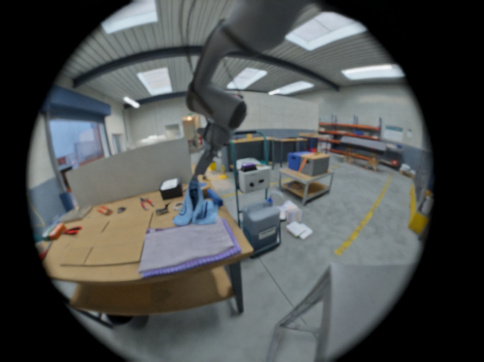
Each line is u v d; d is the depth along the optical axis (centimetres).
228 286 49.6
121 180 65.9
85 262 21.8
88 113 209.1
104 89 252.1
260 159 384.7
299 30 159.7
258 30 11.5
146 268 24.9
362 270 15.9
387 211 113.0
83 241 30.0
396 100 181.6
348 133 431.1
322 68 295.8
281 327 43.0
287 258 103.1
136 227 41.8
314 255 98.4
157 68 275.7
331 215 144.7
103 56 119.0
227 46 16.3
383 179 209.5
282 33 11.6
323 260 90.3
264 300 70.8
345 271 17.7
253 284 85.0
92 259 23.9
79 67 96.6
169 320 55.8
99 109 237.6
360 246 87.3
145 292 41.5
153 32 125.0
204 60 20.4
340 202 166.7
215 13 113.3
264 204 107.6
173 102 612.7
